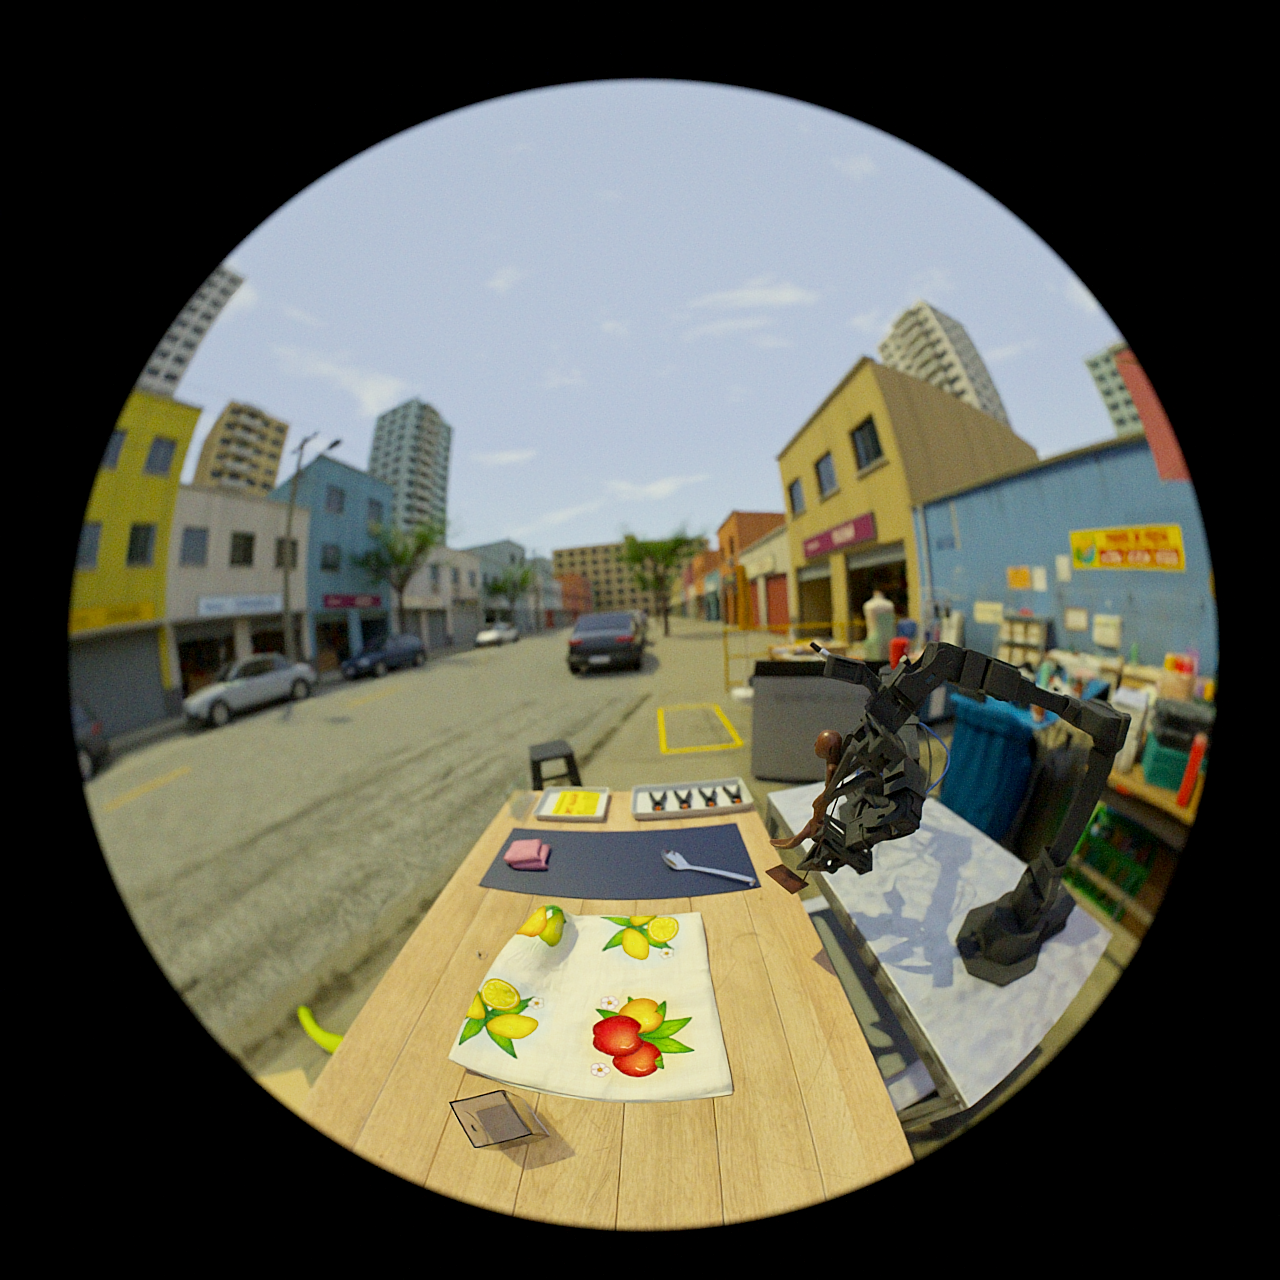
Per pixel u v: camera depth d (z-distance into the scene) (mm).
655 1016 290
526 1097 125
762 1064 177
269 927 460
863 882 482
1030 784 1000
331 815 1637
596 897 578
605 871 664
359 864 1241
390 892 1111
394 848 1485
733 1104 118
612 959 410
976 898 293
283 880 815
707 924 487
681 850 727
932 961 228
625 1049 229
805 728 2129
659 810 899
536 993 316
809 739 2123
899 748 248
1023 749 777
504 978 321
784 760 2224
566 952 416
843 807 756
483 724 4155
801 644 4694
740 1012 281
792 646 4563
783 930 435
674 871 652
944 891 358
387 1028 161
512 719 4362
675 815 876
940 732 2436
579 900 571
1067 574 1619
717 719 3879
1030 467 1747
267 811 1347
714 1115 105
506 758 3044
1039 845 590
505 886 593
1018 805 856
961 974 167
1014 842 780
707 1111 113
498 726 4063
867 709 319
